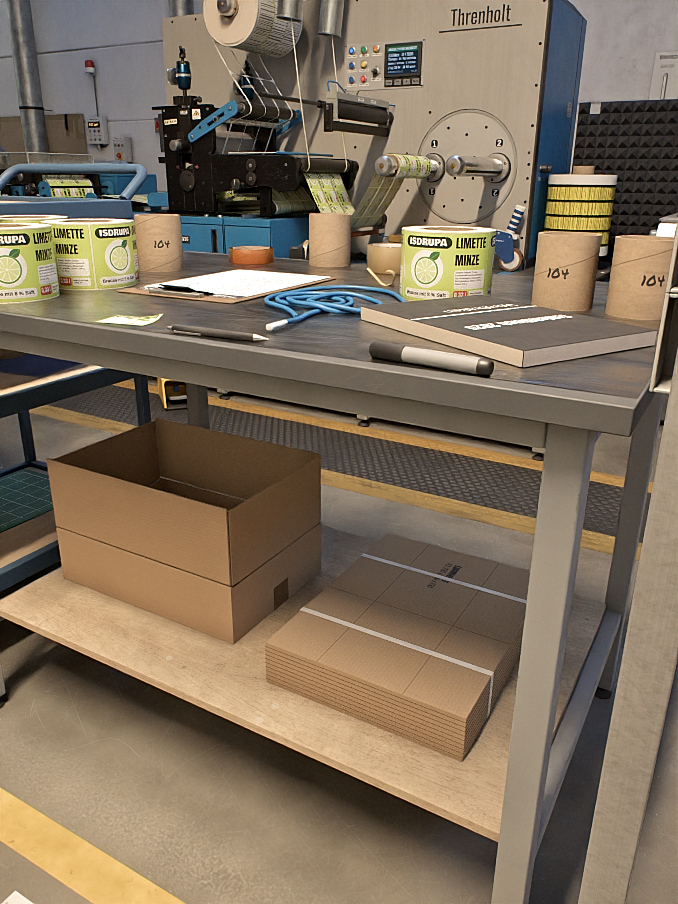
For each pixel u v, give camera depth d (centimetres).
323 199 314.5
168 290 111.4
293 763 133.5
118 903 107.4
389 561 142.1
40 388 155.2
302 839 118.2
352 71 327.4
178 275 134.9
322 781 129.6
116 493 132.8
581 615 139.3
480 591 132.3
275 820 121.6
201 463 161.9
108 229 115.2
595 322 85.1
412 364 72.4
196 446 161.0
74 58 681.6
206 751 136.0
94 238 114.3
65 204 152.0
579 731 113.8
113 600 142.5
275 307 101.8
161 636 131.6
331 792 127.3
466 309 92.6
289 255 304.6
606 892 66.5
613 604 143.1
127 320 92.5
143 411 183.9
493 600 129.5
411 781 100.6
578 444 67.1
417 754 105.3
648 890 110.3
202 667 123.4
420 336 84.5
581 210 302.0
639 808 61.9
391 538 151.3
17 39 665.7
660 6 441.6
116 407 334.9
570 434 67.2
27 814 122.1
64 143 718.7
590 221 303.4
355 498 243.8
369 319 93.0
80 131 703.4
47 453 280.1
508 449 289.5
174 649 128.0
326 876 112.0
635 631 57.1
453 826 120.9
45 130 703.2
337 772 131.6
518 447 291.8
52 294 108.8
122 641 130.1
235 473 157.6
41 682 154.0
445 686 107.4
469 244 104.1
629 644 57.7
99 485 134.6
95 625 134.6
